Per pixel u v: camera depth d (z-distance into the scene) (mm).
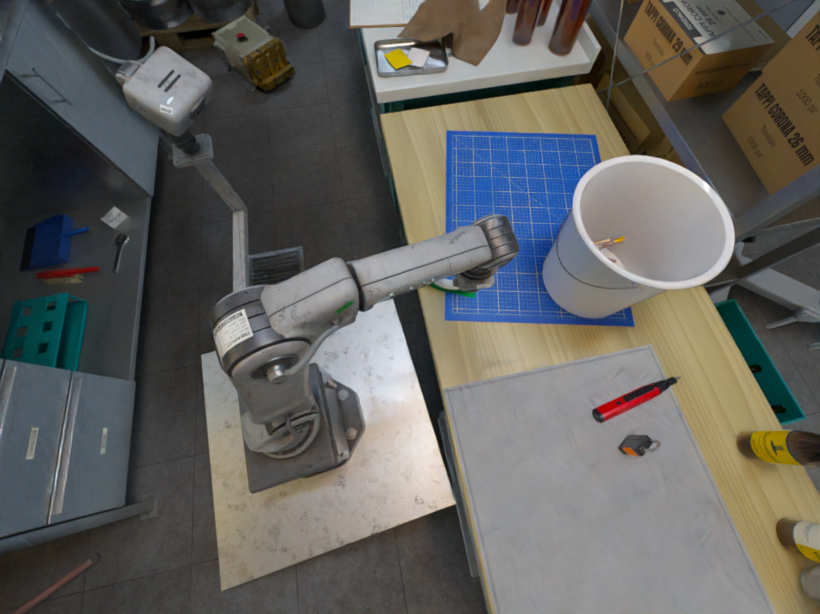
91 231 1663
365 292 274
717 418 729
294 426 507
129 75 451
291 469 628
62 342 1458
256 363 256
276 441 564
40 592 1237
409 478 815
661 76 892
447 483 811
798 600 616
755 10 976
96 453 1172
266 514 786
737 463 698
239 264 683
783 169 750
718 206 612
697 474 689
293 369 270
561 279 739
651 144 1110
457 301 821
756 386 754
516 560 635
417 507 793
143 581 1307
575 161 980
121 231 1664
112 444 1239
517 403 737
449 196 933
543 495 674
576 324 801
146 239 1669
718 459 700
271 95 2257
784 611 610
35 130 1316
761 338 1670
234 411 868
